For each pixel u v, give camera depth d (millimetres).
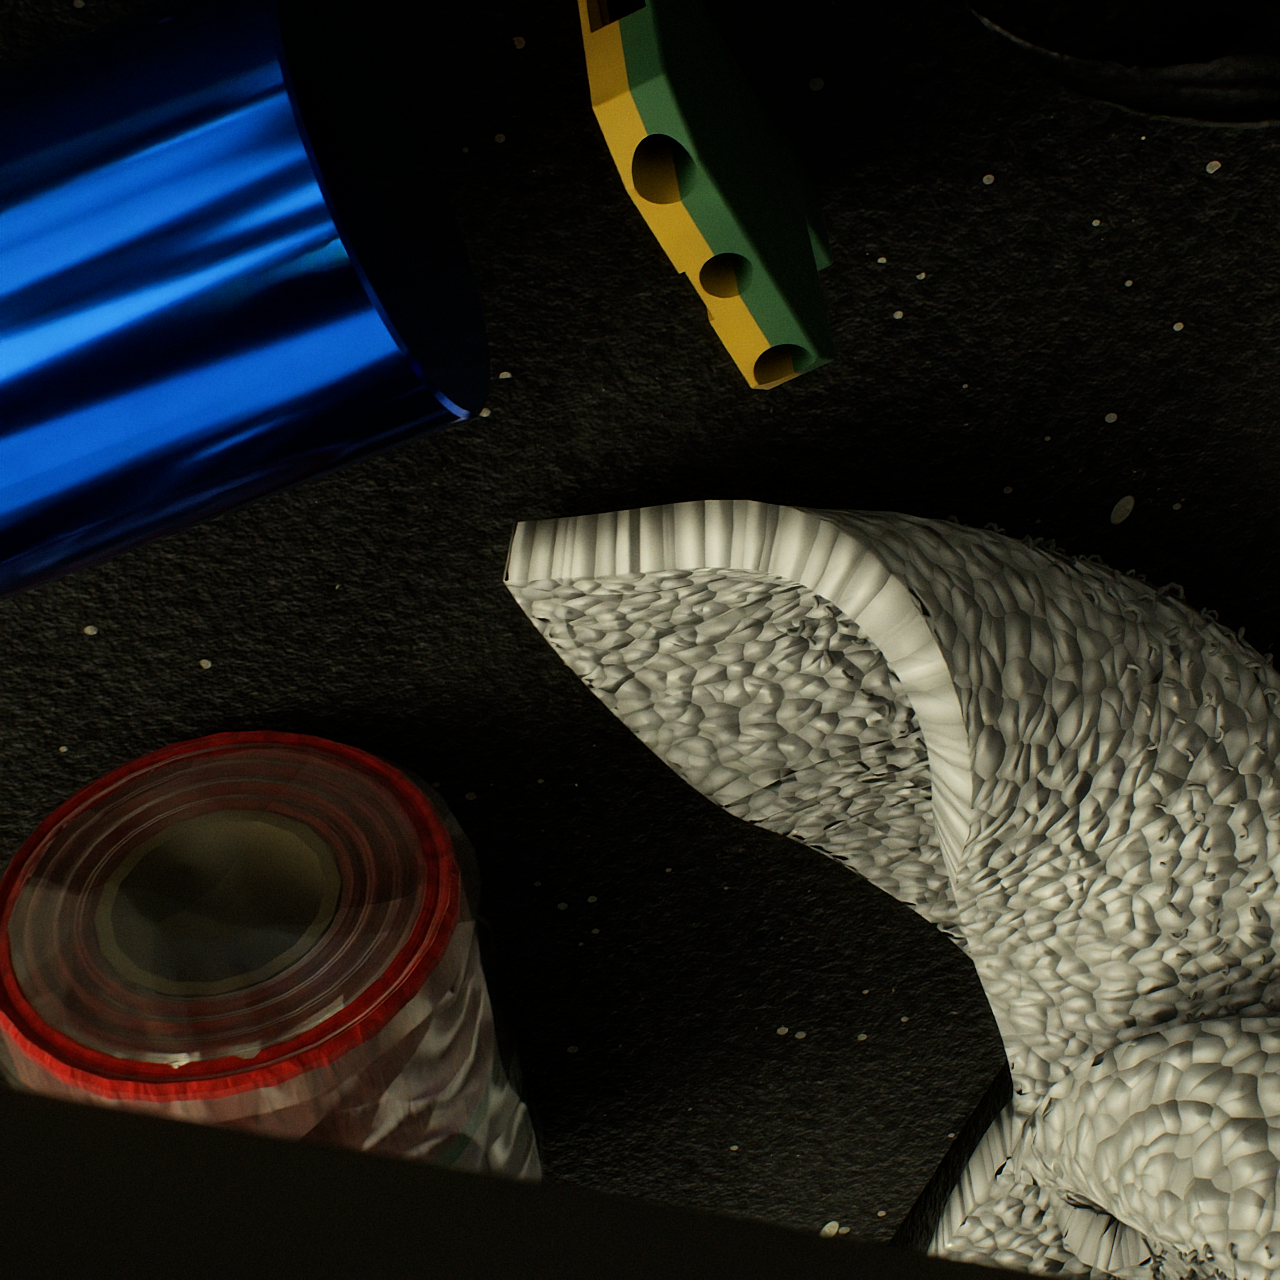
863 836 422
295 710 407
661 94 298
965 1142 502
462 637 401
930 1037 464
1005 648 366
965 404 383
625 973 448
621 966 447
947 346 377
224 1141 80
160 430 309
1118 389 384
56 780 412
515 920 439
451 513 387
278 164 297
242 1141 80
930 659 361
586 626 388
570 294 366
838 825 419
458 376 322
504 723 412
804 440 385
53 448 309
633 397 377
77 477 312
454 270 337
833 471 388
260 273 300
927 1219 510
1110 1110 396
